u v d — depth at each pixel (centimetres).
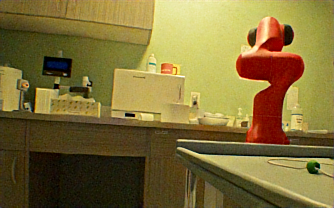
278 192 15.0
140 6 153.1
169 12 190.2
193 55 196.5
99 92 175.8
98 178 176.2
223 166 24.5
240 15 208.3
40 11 135.1
